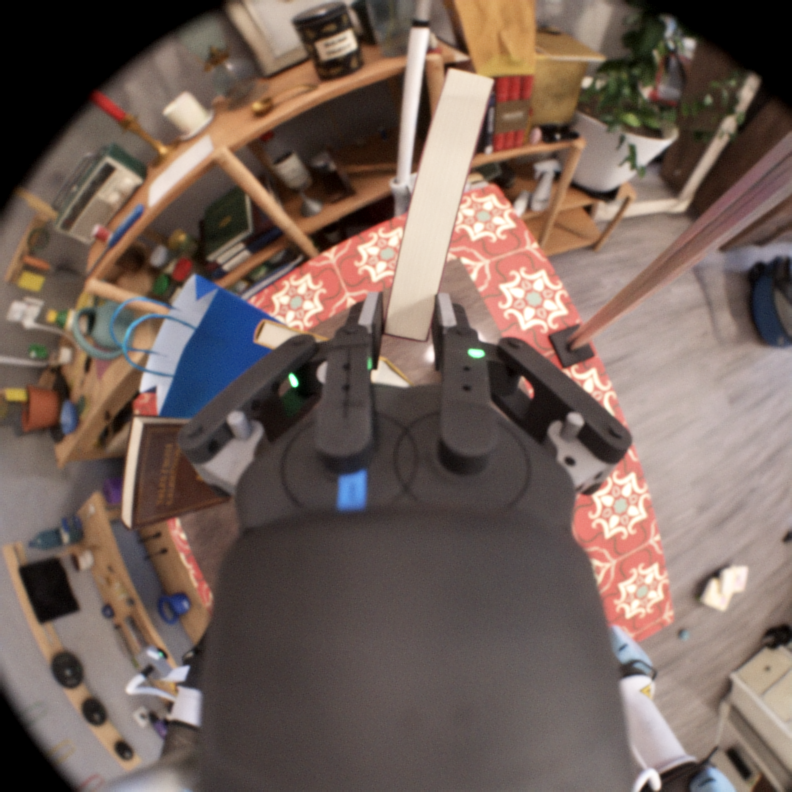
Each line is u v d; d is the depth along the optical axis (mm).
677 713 1272
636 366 1220
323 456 62
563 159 698
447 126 90
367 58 248
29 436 708
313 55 195
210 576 550
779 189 54
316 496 63
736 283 1109
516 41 213
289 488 64
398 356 486
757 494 1170
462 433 66
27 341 439
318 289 492
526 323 465
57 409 603
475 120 88
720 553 1213
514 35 200
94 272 319
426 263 126
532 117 459
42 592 542
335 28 150
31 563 536
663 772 126
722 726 1230
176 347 336
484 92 79
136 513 303
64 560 769
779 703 708
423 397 85
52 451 854
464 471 67
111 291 365
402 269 127
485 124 438
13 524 521
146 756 602
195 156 282
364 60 238
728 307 1131
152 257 521
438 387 90
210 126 280
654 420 1225
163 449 330
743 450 1172
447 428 66
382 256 479
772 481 1152
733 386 1161
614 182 692
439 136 93
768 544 1168
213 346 332
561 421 92
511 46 226
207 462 73
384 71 251
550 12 221
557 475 71
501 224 456
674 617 1256
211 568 548
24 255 224
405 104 319
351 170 566
